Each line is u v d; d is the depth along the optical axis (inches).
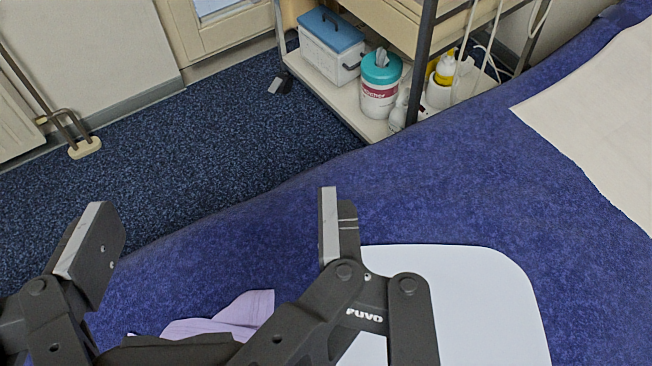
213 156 60.25
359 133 54.09
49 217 56.59
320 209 6.41
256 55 70.37
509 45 64.23
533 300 21.13
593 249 23.11
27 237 55.21
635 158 25.55
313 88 58.05
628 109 26.74
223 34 68.28
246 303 22.04
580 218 24.14
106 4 52.97
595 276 22.36
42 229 55.70
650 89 26.40
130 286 23.56
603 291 21.93
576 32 53.96
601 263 22.71
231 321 21.91
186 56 68.57
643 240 23.16
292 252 24.06
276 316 4.87
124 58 59.09
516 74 52.10
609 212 24.22
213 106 65.10
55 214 56.78
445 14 34.84
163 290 23.35
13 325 5.58
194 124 63.47
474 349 20.57
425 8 33.65
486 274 22.25
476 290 22.04
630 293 21.80
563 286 22.19
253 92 66.12
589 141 26.57
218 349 4.89
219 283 23.38
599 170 25.56
